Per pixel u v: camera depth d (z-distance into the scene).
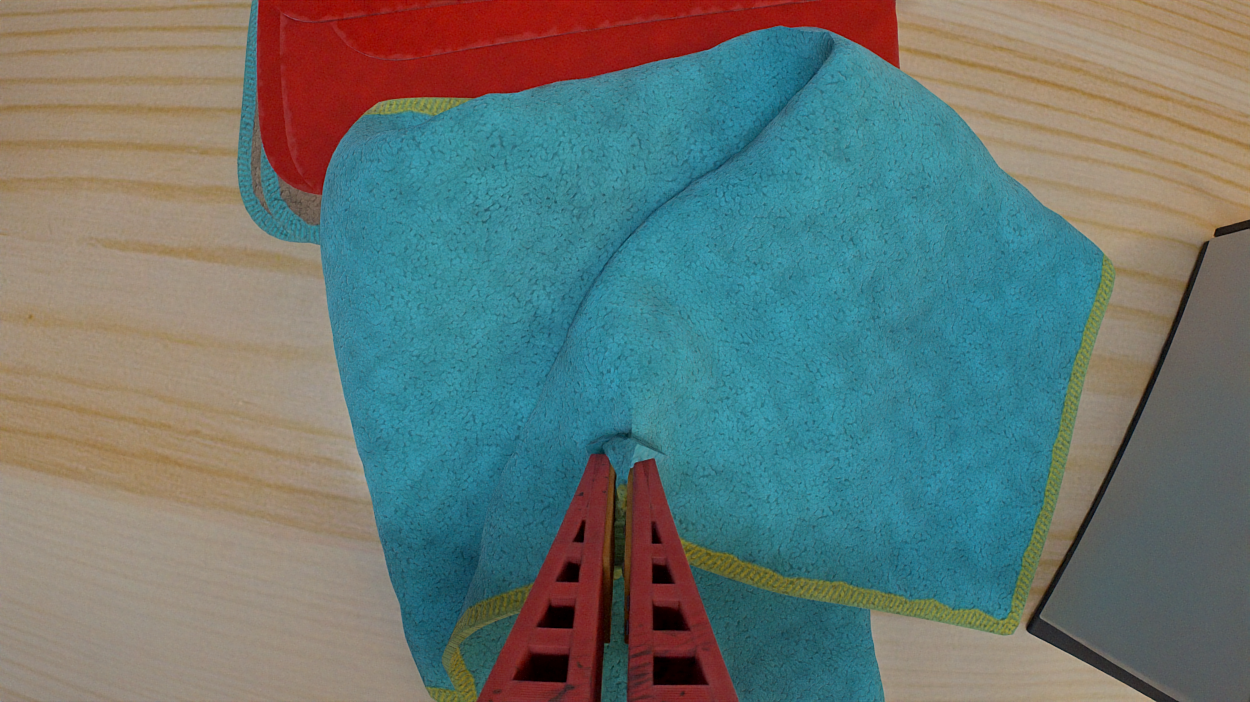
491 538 0.151
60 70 0.181
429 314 0.149
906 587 0.163
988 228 0.159
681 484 0.152
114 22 0.182
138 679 0.169
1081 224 0.175
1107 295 0.167
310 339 0.175
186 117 0.179
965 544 0.168
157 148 0.179
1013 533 0.168
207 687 0.169
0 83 0.181
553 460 0.152
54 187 0.179
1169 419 0.156
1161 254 0.175
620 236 0.156
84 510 0.172
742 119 0.155
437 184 0.139
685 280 0.155
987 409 0.170
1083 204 0.176
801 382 0.156
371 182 0.140
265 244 0.177
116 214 0.178
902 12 0.180
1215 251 0.167
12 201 0.179
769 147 0.142
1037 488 0.169
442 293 0.148
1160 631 0.124
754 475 0.154
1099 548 0.158
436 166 0.138
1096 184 0.176
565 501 0.150
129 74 0.181
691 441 0.153
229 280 0.176
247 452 0.173
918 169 0.149
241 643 0.170
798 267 0.153
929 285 0.162
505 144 0.141
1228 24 0.180
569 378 0.151
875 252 0.154
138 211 0.178
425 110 0.162
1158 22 0.180
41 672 0.169
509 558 0.147
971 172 0.154
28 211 0.178
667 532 0.115
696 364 0.151
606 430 0.146
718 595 0.161
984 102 0.178
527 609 0.098
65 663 0.169
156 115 0.180
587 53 0.163
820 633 0.160
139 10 0.182
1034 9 0.180
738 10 0.161
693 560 0.150
